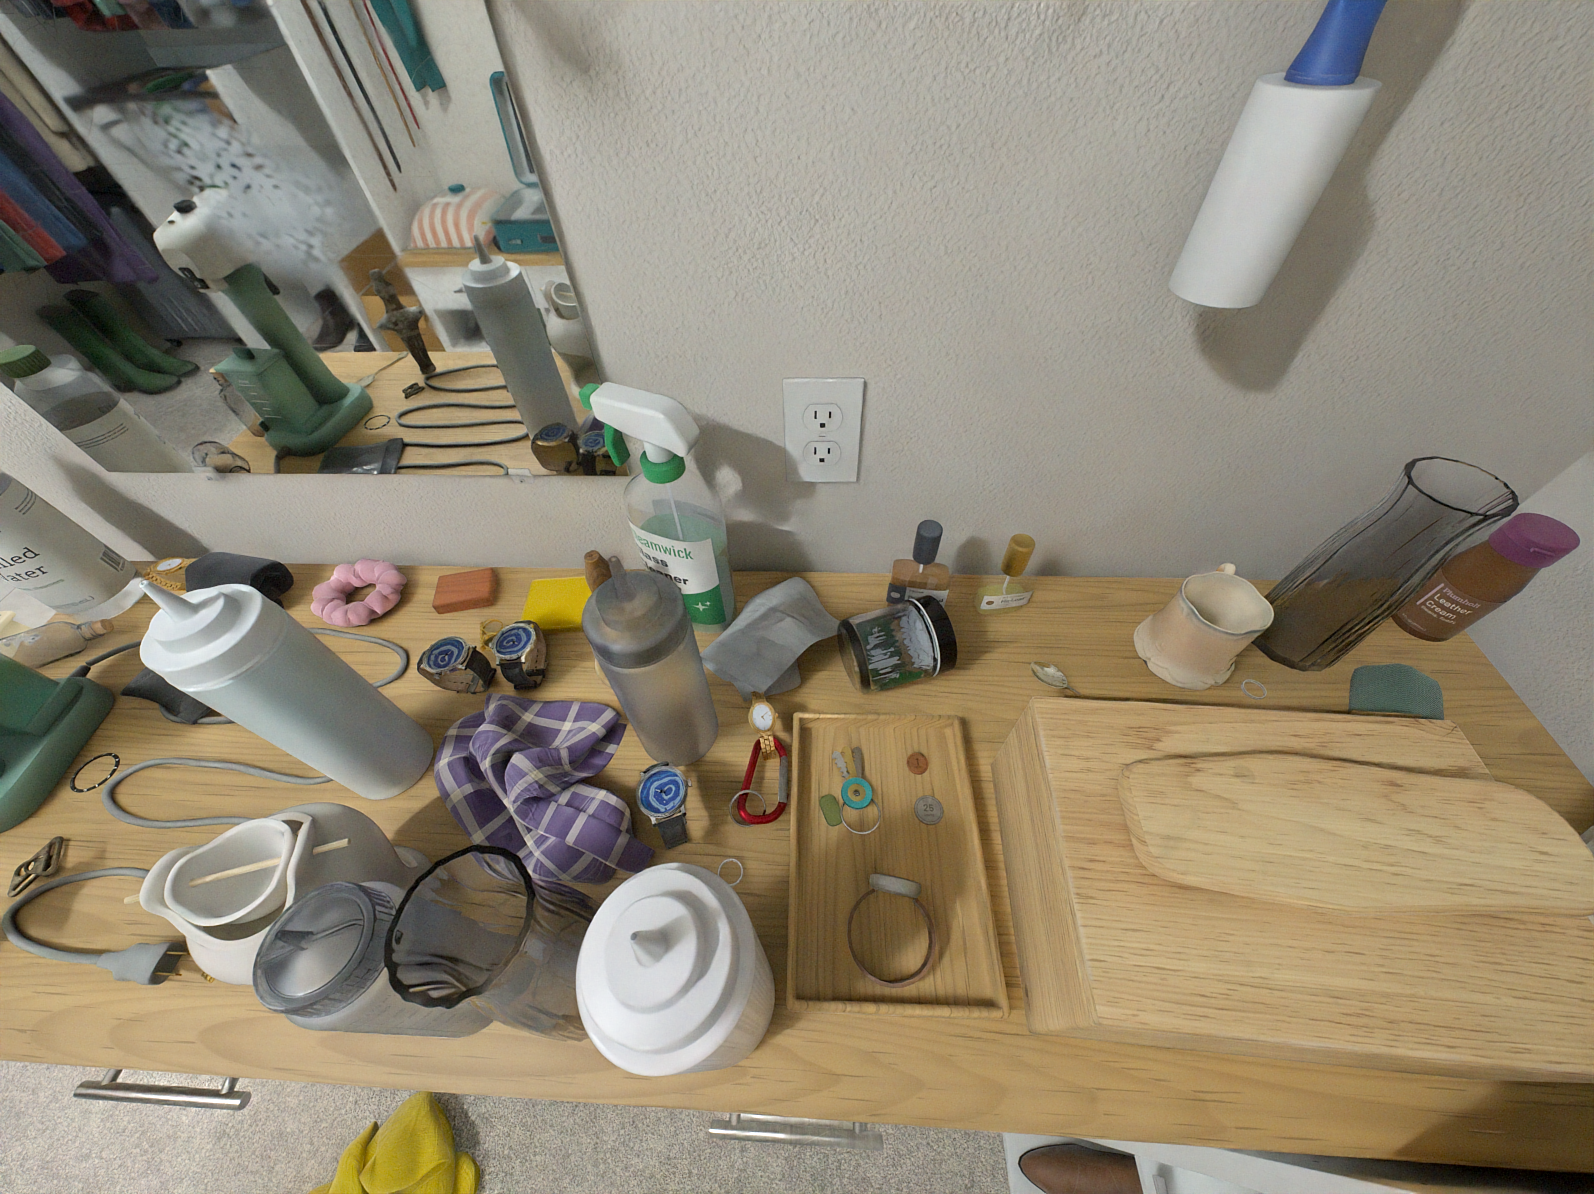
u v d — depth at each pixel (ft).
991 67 1.104
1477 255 1.308
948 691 1.859
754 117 1.182
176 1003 1.407
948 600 2.085
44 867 1.598
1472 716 1.747
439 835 1.633
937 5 1.044
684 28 1.084
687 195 1.295
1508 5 1.008
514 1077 1.298
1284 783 1.091
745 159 1.238
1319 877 0.991
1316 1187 1.236
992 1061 1.287
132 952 1.428
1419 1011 0.987
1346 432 1.675
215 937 1.242
